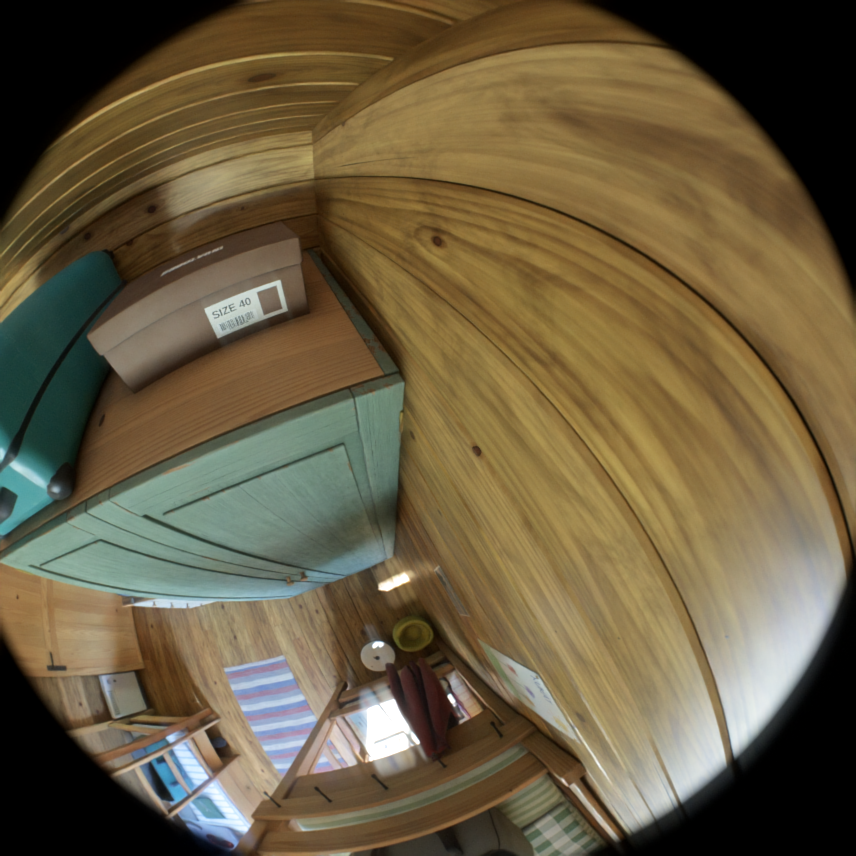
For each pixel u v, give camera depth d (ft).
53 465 0.336
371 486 1.515
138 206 0.662
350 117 0.558
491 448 0.684
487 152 0.279
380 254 0.873
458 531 1.162
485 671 1.919
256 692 3.428
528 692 0.968
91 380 0.632
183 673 3.067
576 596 0.493
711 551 0.177
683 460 0.222
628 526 0.331
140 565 0.893
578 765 0.446
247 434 0.723
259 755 2.171
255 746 2.339
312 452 0.994
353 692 3.382
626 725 0.268
